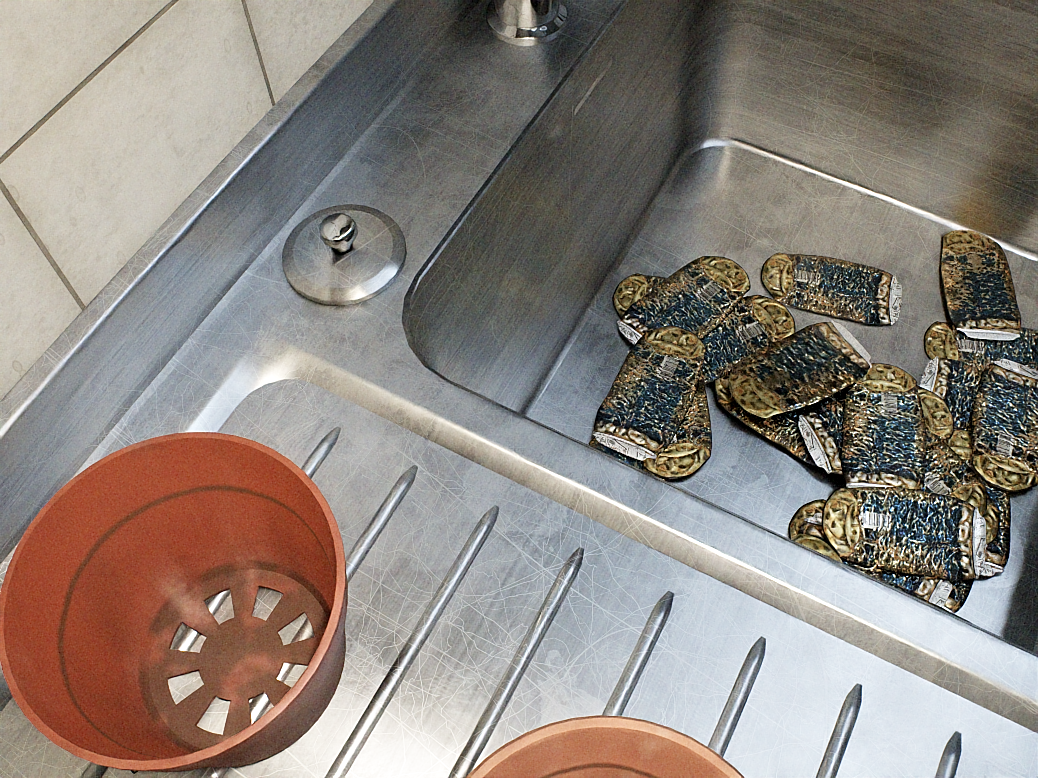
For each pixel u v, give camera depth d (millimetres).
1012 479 748
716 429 784
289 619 418
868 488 732
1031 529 736
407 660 412
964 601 706
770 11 822
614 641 418
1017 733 395
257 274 515
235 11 444
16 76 349
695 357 799
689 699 405
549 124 596
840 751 391
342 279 504
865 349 824
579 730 304
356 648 417
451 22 608
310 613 419
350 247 512
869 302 846
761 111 908
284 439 470
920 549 714
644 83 741
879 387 784
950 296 846
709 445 764
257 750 350
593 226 768
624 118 730
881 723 399
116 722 357
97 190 412
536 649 416
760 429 777
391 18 541
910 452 752
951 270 862
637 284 857
